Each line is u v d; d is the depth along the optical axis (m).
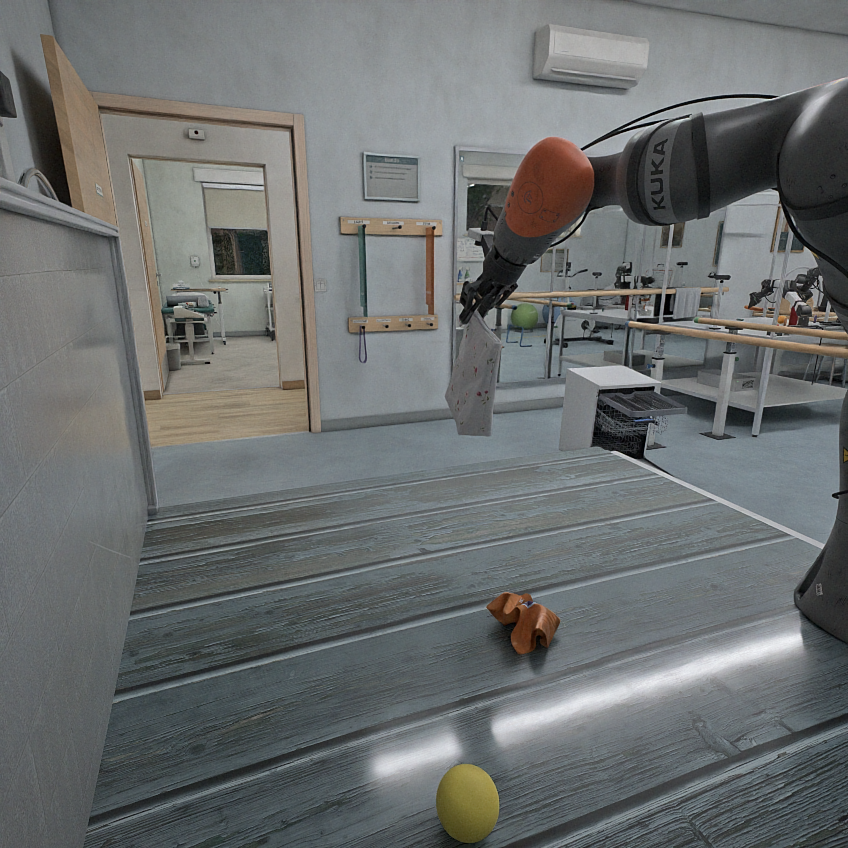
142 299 5.135
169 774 0.669
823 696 0.792
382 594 1.013
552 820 0.614
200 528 1.263
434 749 0.698
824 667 0.847
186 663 0.846
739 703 0.775
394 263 4.251
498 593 1.017
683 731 0.728
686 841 0.596
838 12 4.725
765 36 4.917
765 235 5.478
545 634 0.860
